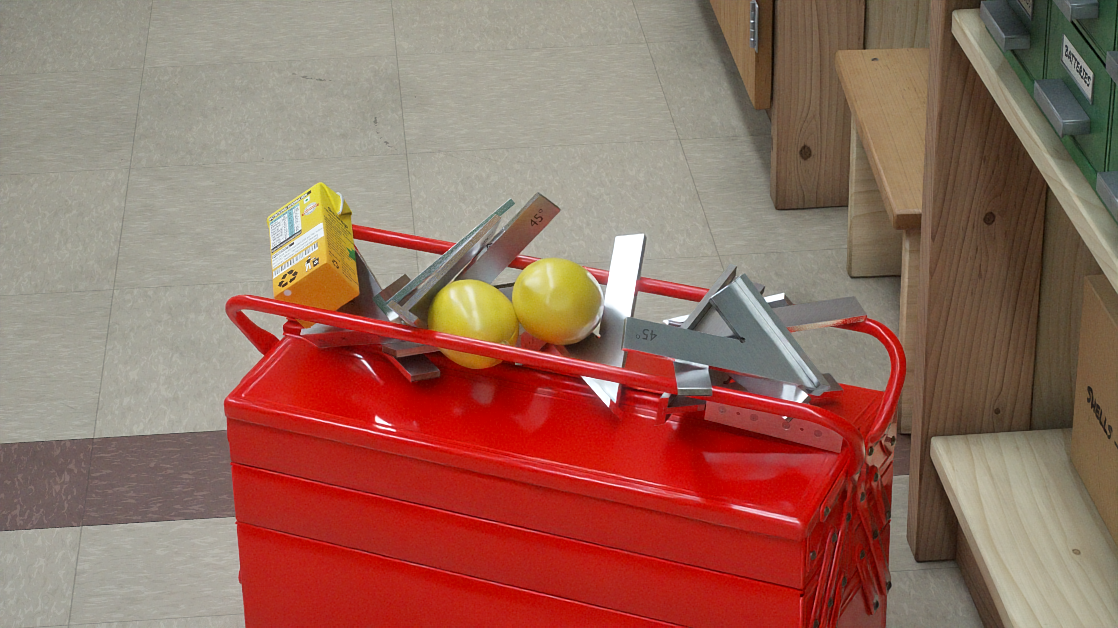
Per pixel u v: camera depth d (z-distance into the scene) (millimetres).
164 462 2338
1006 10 1833
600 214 2792
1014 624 1873
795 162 2769
